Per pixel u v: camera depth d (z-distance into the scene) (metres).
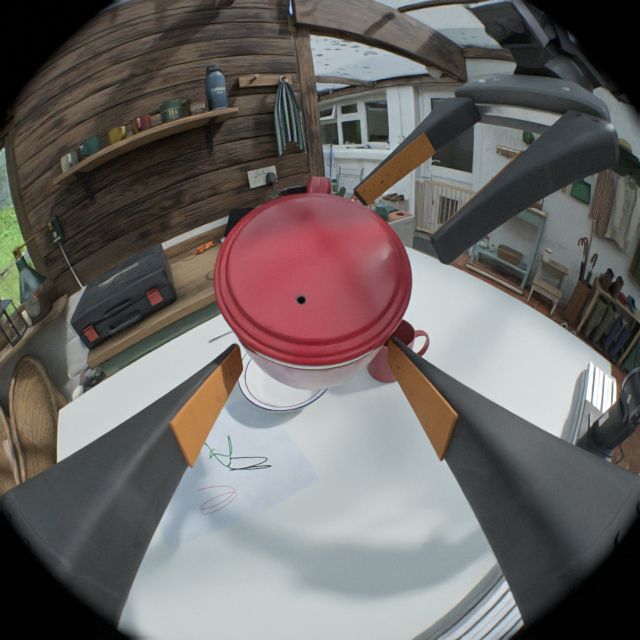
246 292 0.086
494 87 0.080
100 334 0.516
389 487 0.287
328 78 1.850
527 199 0.067
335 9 0.524
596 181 0.824
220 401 0.088
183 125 0.593
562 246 1.473
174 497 0.272
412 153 0.132
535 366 0.395
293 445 0.357
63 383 0.757
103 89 0.334
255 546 0.223
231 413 0.409
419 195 2.778
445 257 0.086
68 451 0.284
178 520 0.240
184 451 0.056
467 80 1.295
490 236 2.196
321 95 2.898
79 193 0.532
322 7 0.495
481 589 0.110
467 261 2.443
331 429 0.375
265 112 0.847
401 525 0.236
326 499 0.283
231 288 0.087
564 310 1.528
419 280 0.686
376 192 0.148
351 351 0.084
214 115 0.611
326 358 0.083
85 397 0.420
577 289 1.306
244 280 0.087
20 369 0.478
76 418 0.364
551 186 0.059
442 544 0.197
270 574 0.187
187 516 0.249
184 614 0.093
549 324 0.479
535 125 0.077
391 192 3.091
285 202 0.103
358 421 0.382
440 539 0.204
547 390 0.342
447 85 1.552
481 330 0.504
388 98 2.188
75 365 0.797
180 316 0.630
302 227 0.095
